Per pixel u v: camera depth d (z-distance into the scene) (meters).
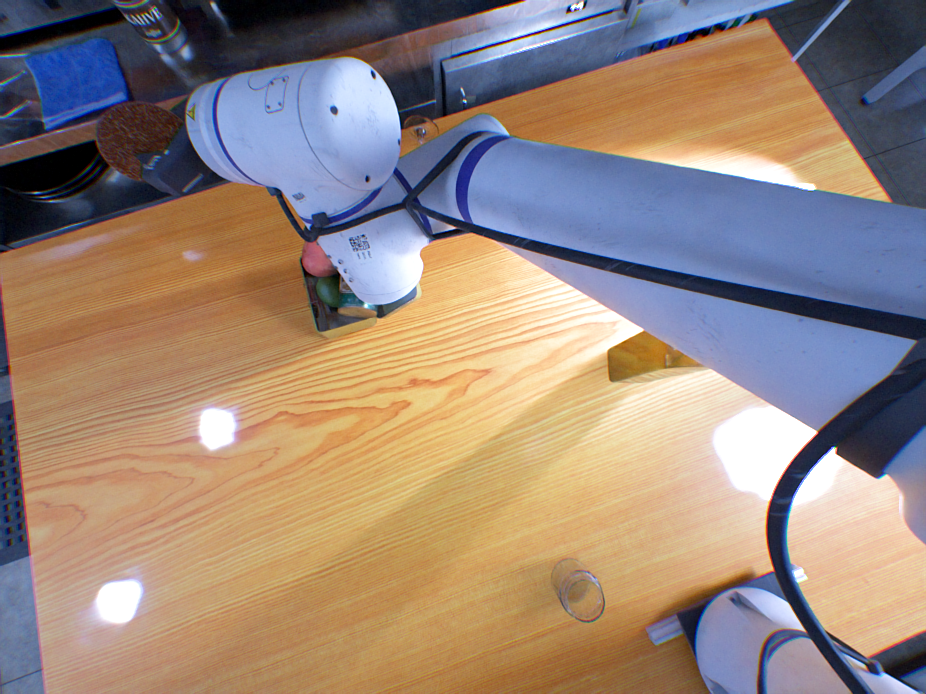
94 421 0.731
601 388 0.747
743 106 0.893
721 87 0.905
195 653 0.647
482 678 0.640
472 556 0.681
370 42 0.741
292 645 0.650
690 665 0.645
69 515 0.694
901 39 1.873
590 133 0.876
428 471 0.713
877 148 1.735
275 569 0.676
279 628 0.655
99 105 0.696
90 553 0.681
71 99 0.697
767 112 0.890
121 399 0.741
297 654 0.647
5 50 0.735
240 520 0.693
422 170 0.406
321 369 0.754
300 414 0.735
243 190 0.842
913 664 1.272
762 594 0.620
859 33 1.880
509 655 0.647
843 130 1.756
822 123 0.884
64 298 0.786
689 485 0.708
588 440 0.726
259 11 0.757
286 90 0.289
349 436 0.726
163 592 0.667
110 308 0.781
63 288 0.791
